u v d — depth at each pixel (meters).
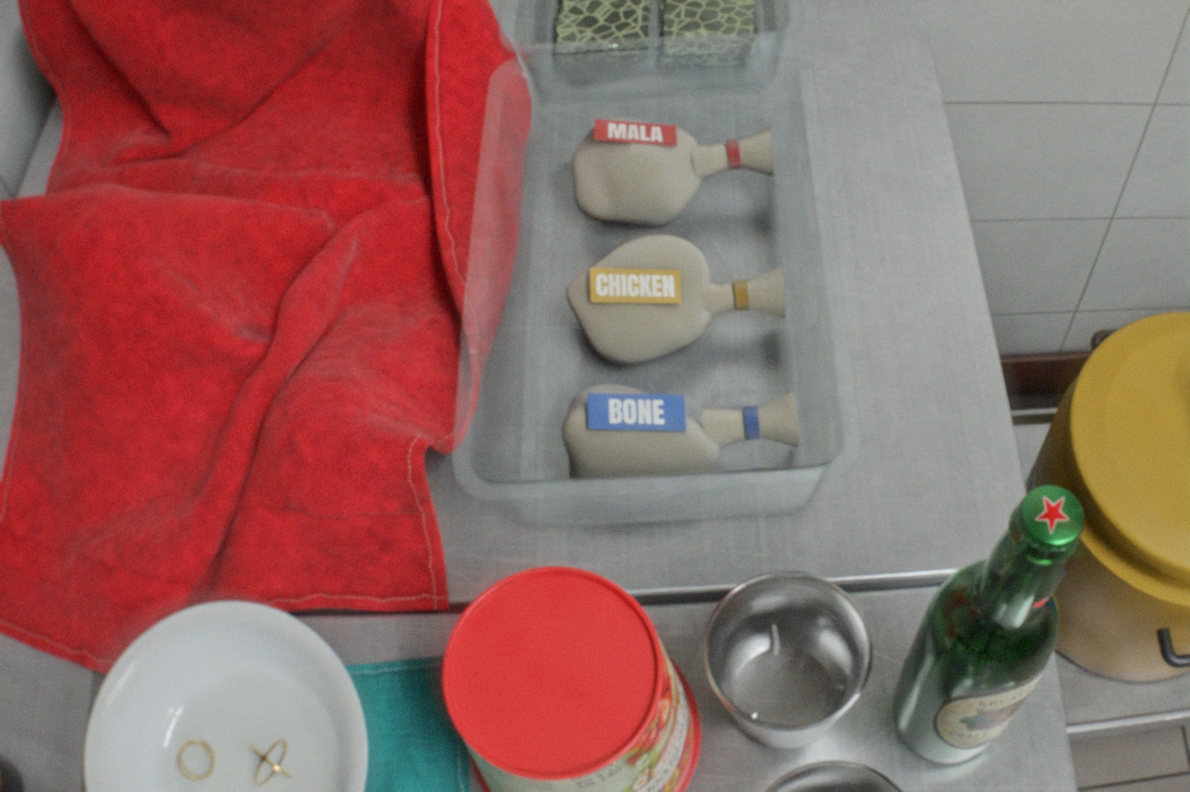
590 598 0.487
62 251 0.536
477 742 0.450
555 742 0.453
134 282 0.557
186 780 0.519
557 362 0.675
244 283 0.630
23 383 0.588
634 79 0.799
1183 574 1.074
